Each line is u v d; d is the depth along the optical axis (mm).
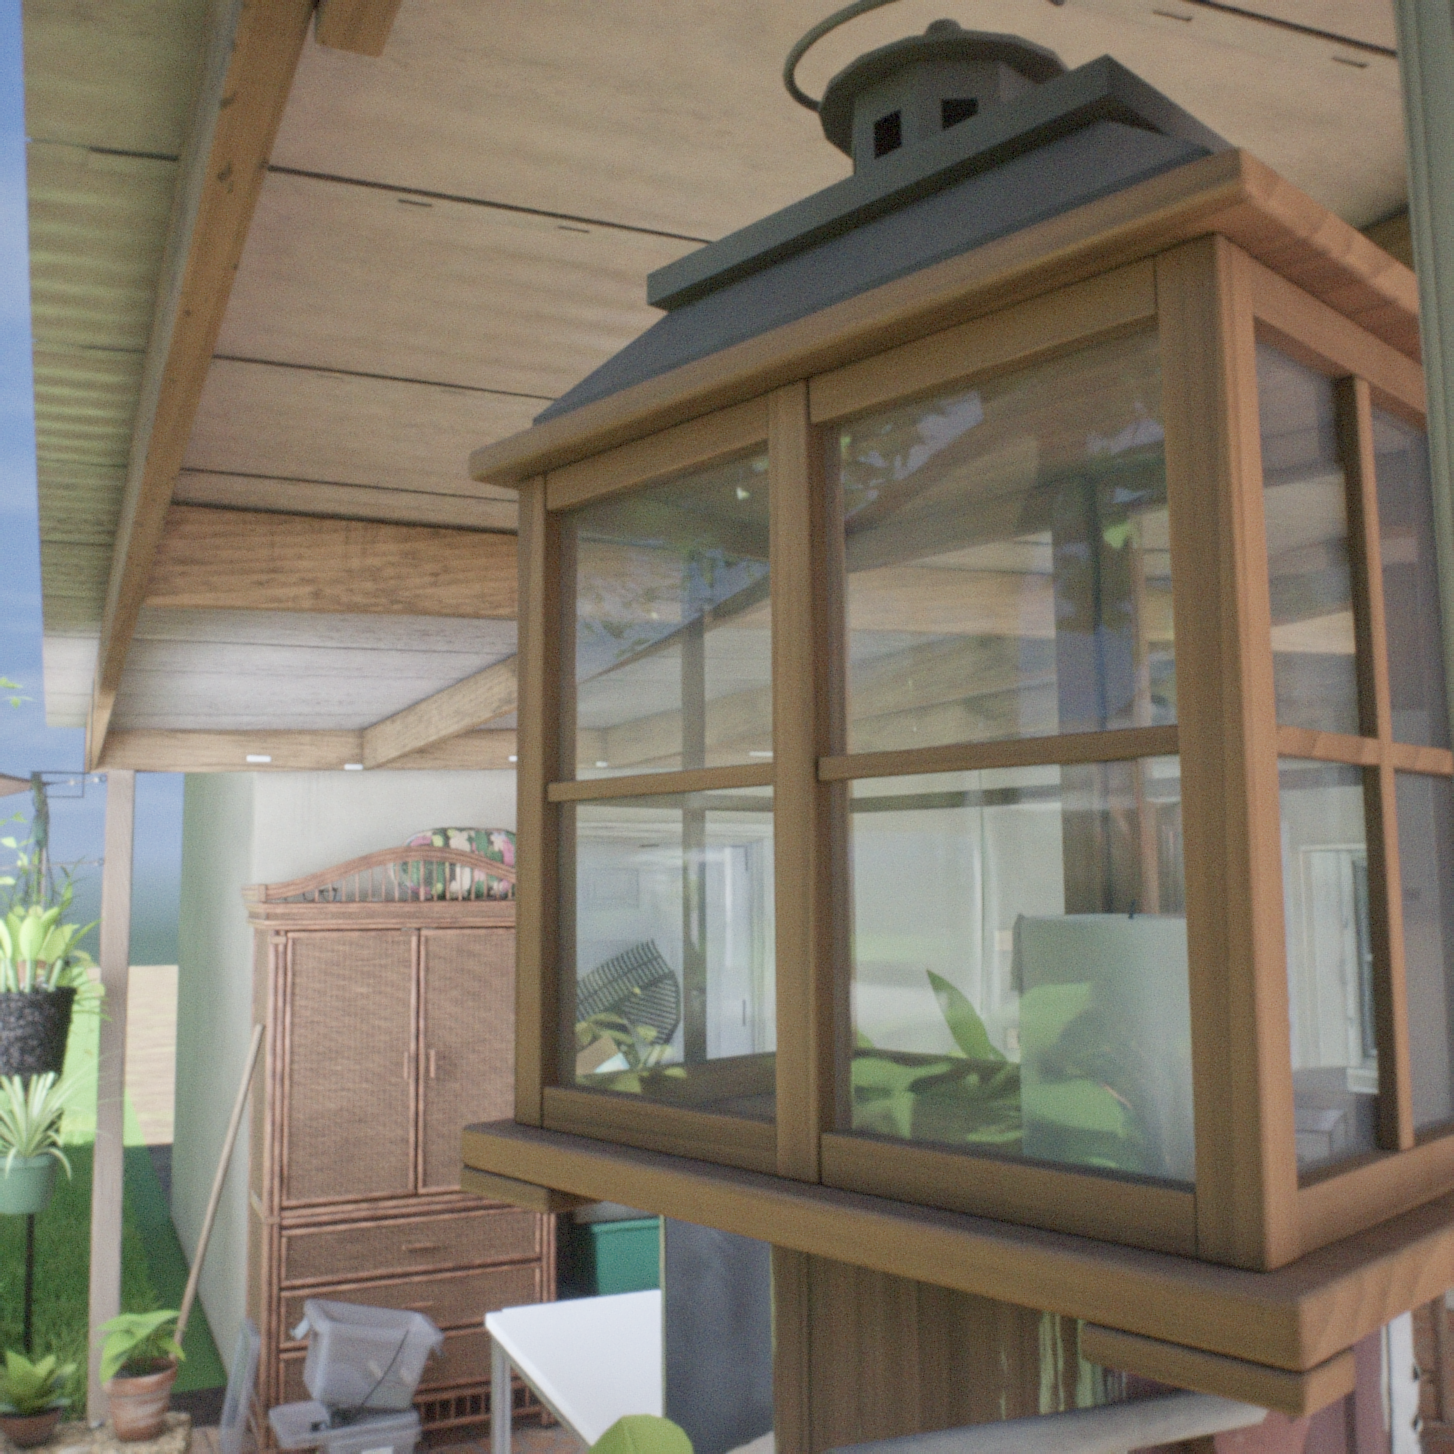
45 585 2793
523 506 533
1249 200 318
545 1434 4779
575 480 512
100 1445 3818
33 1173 3831
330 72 1094
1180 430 335
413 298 1486
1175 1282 306
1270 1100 312
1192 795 326
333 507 2254
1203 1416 338
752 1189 402
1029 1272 332
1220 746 322
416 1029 4773
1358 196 1204
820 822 415
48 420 1854
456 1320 4729
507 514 2268
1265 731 325
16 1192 3816
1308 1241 321
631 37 1040
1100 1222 336
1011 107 413
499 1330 3490
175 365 1256
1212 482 328
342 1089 4655
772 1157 416
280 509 2280
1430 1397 4991
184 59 1076
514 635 3310
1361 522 382
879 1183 386
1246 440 332
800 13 1002
